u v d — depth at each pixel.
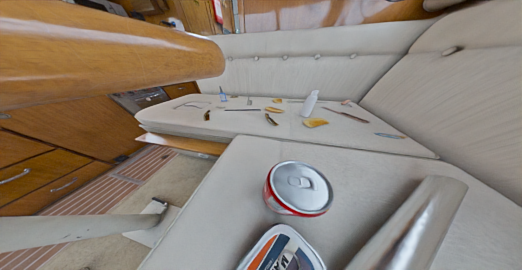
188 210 0.171
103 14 0.054
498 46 0.241
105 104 0.792
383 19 0.452
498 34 0.235
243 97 0.723
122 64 0.060
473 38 0.270
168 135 0.531
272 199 0.101
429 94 0.321
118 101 0.846
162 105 0.608
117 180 0.814
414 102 0.353
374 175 0.214
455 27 0.304
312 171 0.113
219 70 0.132
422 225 0.124
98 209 0.652
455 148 0.258
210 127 0.399
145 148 1.123
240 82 0.710
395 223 0.132
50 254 0.498
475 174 0.227
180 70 0.090
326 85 0.607
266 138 0.341
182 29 1.040
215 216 0.160
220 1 1.372
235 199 0.179
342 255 0.126
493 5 0.254
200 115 0.474
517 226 0.149
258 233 0.143
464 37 0.284
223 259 0.124
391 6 0.424
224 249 0.131
